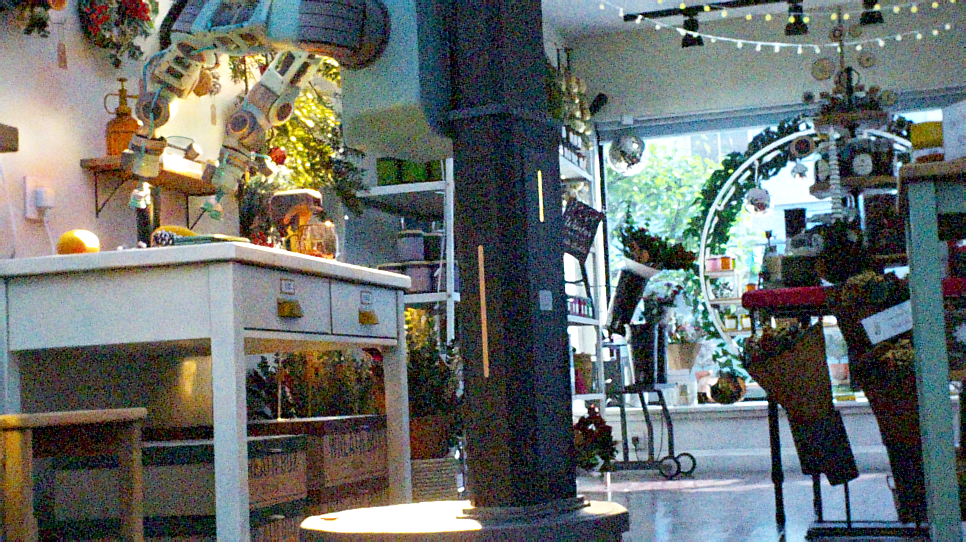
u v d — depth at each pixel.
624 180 11.500
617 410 7.647
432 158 2.668
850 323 4.324
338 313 3.095
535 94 2.511
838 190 4.873
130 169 2.901
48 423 2.193
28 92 2.980
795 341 4.237
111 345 2.697
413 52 2.401
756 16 8.125
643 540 4.369
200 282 2.610
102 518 2.705
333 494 3.085
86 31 3.180
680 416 7.564
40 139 3.008
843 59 5.412
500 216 2.370
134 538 2.439
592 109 8.225
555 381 2.452
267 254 2.705
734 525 4.712
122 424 2.458
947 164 2.432
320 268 2.957
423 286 4.328
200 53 2.609
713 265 7.777
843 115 5.029
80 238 2.775
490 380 2.361
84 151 3.168
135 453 2.454
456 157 2.421
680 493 6.136
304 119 3.894
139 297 2.642
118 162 3.118
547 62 7.319
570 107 7.851
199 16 2.588
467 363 2.387
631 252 7.318
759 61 8.105
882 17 7.578
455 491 3.605
